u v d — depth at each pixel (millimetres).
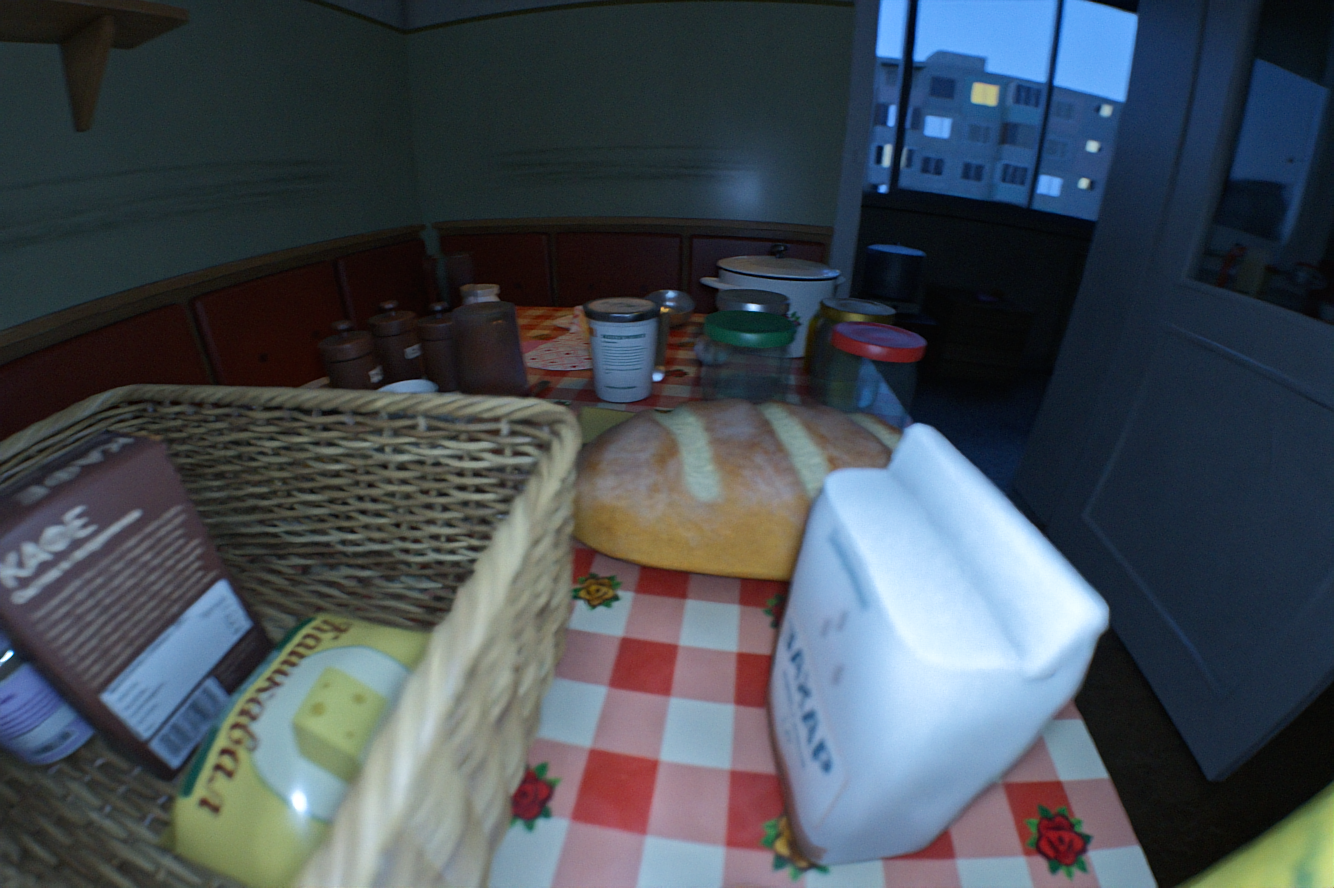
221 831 120
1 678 114
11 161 364
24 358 405
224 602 186
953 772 115
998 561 110
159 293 592
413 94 1168
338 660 179
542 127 1180
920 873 148
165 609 155
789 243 1178
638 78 1091
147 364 583
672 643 254
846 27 957
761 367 638
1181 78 834
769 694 211
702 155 1163
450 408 217
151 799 143
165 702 151
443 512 245
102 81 451
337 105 935
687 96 1097
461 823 108
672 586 292
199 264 696
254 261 764
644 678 234
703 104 1101
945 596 113
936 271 2816
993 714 99
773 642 254
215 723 145
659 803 178
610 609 274
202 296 668
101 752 150
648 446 287
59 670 110
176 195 624
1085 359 1330
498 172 1254
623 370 505
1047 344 2881
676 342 727
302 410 331
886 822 132
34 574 105
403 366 562
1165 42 857
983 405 2415
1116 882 129
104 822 126
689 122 1127
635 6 1003
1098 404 1265
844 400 548
